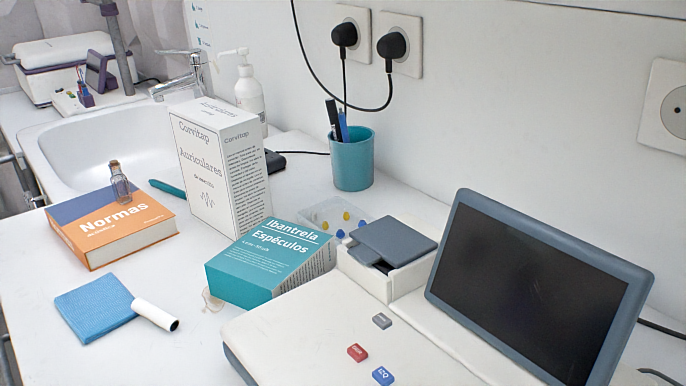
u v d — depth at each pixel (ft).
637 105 1.711
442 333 1.614
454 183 2.522
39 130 3.998
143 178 3.027
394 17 2.439
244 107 3.470
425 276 1.825
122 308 1.990
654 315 1.860
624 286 1.246
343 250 1.876
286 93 3.554
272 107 3.786
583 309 1.318
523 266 1.445
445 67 2.326
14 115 4.951
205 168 2.304
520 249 1.453
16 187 6.127
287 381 1.480
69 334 1.922
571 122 1.921
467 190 1.613
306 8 3.039
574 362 1.331
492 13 2.040
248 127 2.184
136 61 6.430
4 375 2.097
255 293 1.905
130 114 4.404
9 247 2.456
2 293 2.154
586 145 1.902
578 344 1.325
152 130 4.511
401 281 1.753
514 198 2.253
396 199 2.670
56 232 2.529
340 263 1.918
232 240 2.378
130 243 2.345
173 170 3.101
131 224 2.390
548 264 1.391
